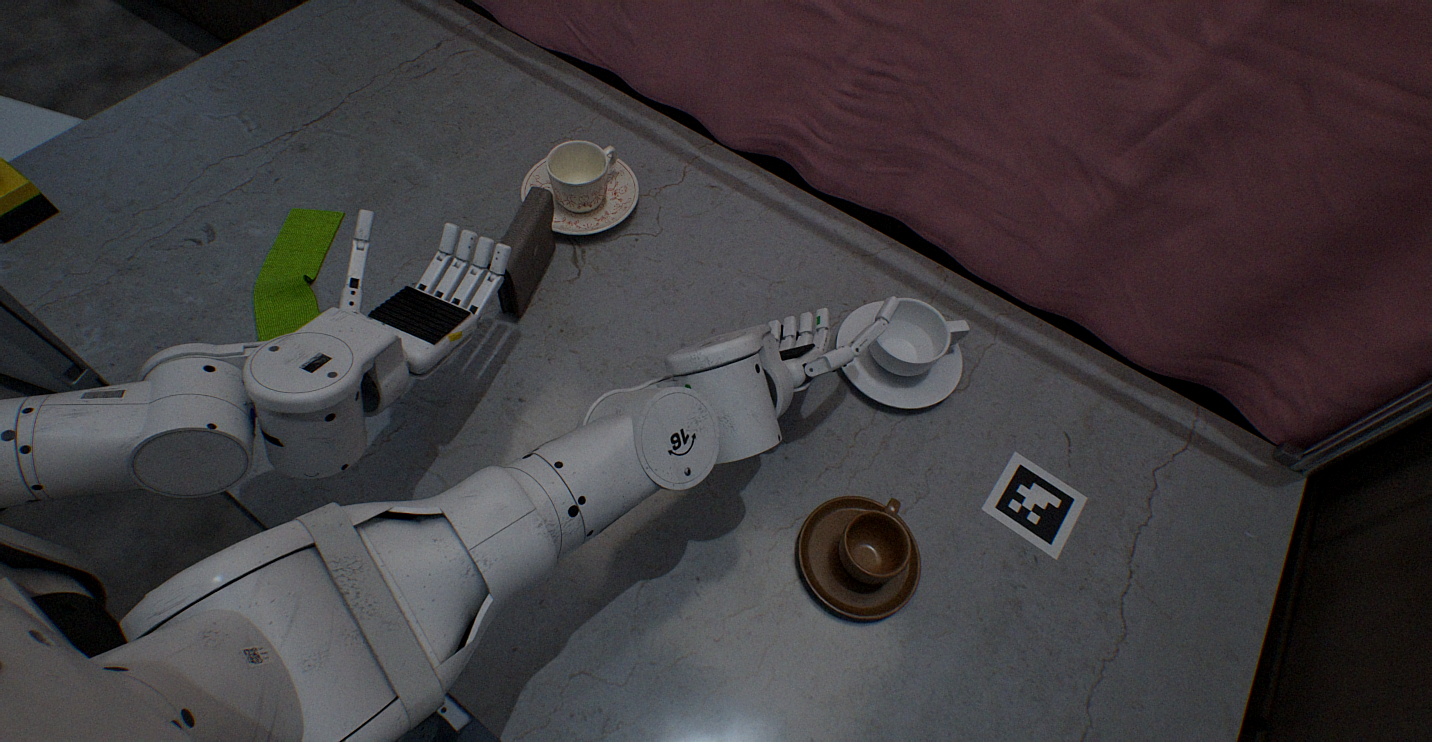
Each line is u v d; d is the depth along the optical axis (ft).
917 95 2.751
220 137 3.308
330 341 1.914
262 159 3.250
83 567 1.779
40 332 4.629
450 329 2.247
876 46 2.677
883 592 2.355
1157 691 2.266
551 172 3.062
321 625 1.182
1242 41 1.989
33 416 1.638
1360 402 2.457
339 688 1.153
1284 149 2.123
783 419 2.701
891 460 2.636
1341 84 1.941
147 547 4.748
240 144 3.291
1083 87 2.334
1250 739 2.422
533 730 2.112
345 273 2.942
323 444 1.882
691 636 2.275
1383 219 2.098
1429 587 2.100
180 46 7.404
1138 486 2.637
